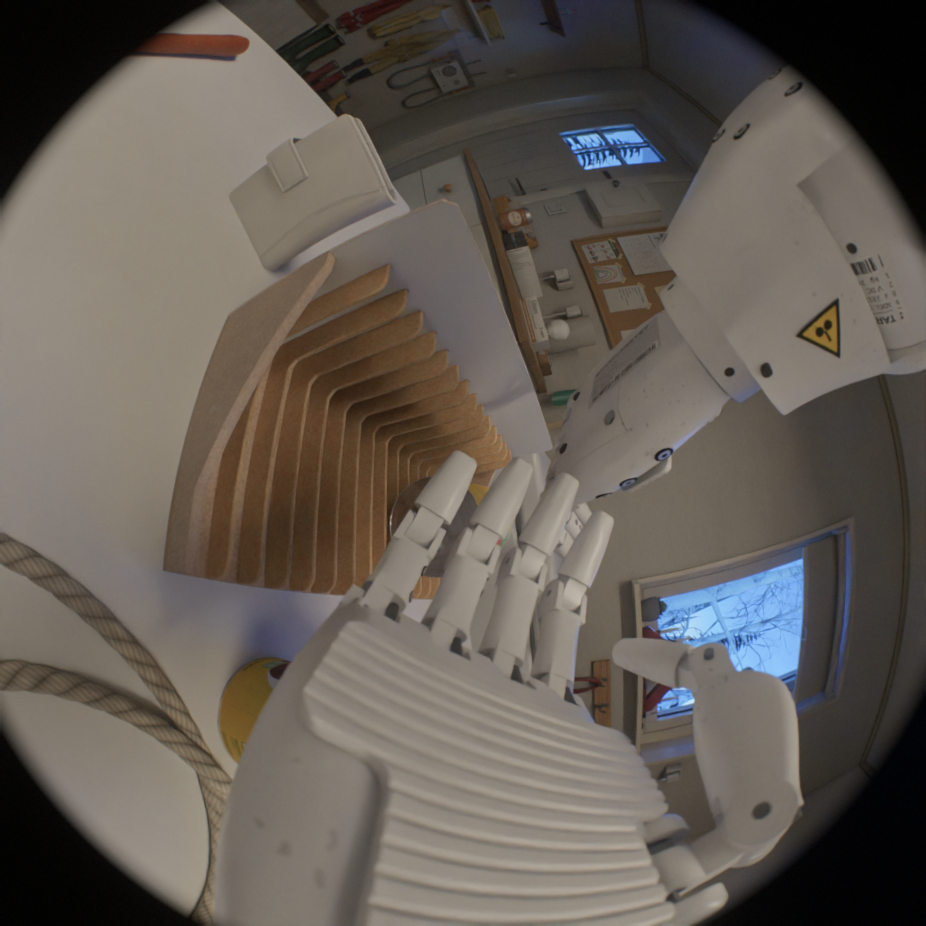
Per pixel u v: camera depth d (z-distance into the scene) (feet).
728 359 0.288
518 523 1.973
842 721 1.706
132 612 0.322
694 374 0.321
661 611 3.118
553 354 3.988
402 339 0.629
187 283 0.478
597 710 3.250
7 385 0.167
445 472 0.394
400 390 0.843
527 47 3.755
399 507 0.901
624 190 3.557
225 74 0.403
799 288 0.179
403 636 0.231
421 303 0.621
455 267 0.546
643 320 3.593
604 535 0.422
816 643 2.397
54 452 0.247
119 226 0.307
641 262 3.612
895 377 1.839
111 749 0.191
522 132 4.952
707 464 3.235
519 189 4.809
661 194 3.589
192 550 0.385
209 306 0.534
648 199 3.427
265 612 0.565
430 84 4.903
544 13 2.647
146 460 0.399
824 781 1.430
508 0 2.368
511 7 2.573
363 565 0.792
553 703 0.236
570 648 0.339
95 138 0.169
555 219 4.146
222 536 0.460
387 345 0.638
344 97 4.412
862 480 2.297
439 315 0.653
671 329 0.366
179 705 0.312
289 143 0.470
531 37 3.433
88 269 0.271
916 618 1.232
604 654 3.388
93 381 0.311
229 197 0.554
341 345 0.695
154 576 0.375
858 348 0.167
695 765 2.635
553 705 0.231
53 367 0.241
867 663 1.763
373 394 0.785
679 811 2.494
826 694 2.045
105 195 0.255
